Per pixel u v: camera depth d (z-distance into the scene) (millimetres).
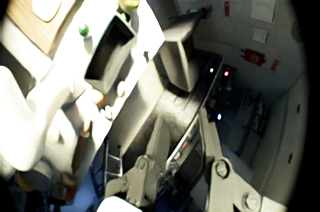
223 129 1277
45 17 115
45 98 118
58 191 318
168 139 90
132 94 1448
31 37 101
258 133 725
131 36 328
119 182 60
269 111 671
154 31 421
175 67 1004
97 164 1508
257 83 787
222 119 1354
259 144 698
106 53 332
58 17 150
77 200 1471
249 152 802
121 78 418
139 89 1494
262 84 699
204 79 1296
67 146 336
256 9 334
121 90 391
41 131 86
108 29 272
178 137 1227
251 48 639
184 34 705
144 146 1556
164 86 1830
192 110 1249
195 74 1128
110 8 268
